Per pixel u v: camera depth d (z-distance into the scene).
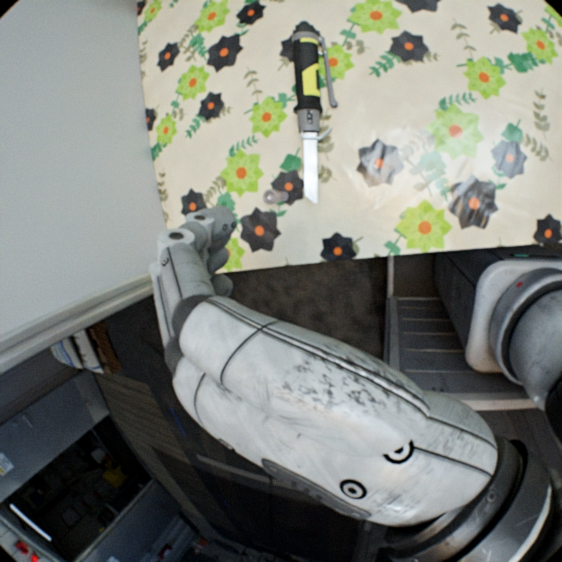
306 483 0.066
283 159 0.305
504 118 0.191
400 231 0.282
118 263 0.322
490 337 0.344
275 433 0.068
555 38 0.115
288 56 0.255
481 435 0.052
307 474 0.065
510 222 0.225
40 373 2.052
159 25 0.290
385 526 1.584
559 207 0.192
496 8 0.135
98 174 0.288
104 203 0.300
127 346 1.939
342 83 0.248
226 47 0.275
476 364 0.378
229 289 0.197
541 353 0.226
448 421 0.055
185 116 0.333
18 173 0.186
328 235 0.316
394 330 0.626
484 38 0.162
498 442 0.059
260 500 2.075
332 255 0.322
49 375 2.151
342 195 0.294
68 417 2.154
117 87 0.296
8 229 0.182
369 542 0.434
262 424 0.069
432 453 0.050
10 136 0.168
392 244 0.290
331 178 0.292
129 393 2.262
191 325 0.071
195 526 3.708
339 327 1.158
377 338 1.104
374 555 1.876
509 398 0.324
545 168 0.187
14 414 1.557
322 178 0.296
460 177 0.235
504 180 0.215
